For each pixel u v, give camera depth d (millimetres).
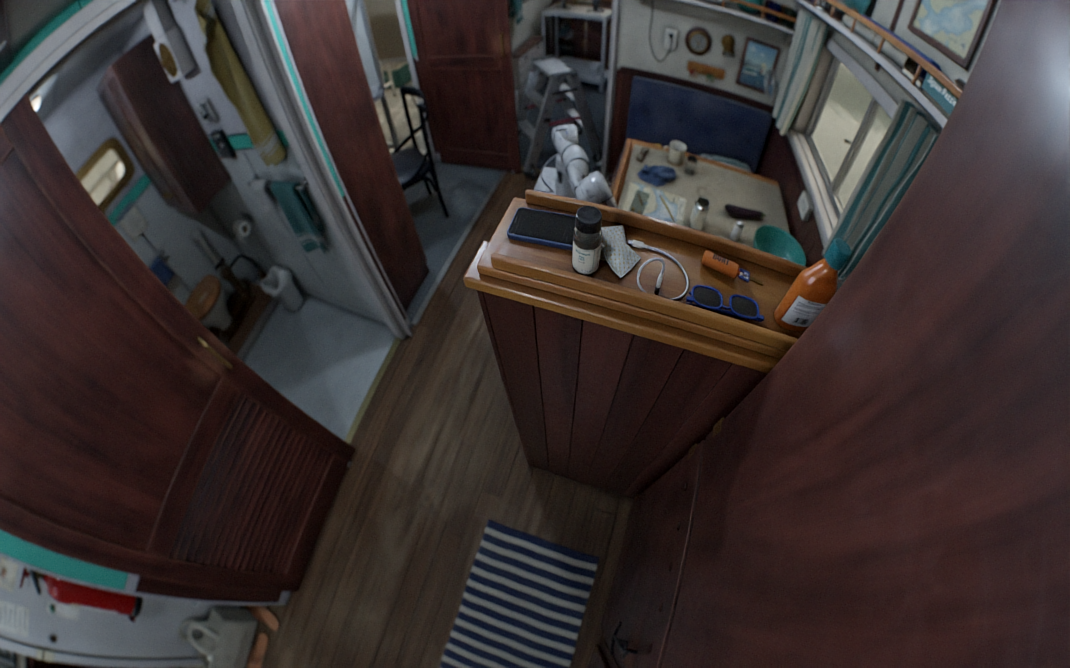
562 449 1232
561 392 848
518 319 660
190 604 827
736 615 335
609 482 1412
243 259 2204
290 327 2086
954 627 75
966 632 65
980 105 107
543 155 2957
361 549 1393
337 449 1505
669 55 1767
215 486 830
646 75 1914
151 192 1295
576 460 1291
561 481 1584
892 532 160
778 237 1263
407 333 2004
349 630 1178
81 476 347
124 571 424
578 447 1151
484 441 1694
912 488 155
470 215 2561
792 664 200
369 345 1996
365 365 1925
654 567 777
